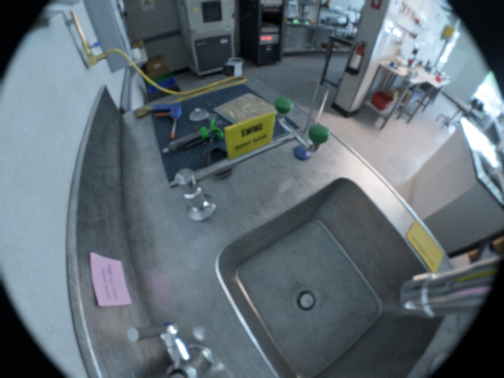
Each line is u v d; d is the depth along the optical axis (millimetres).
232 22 2126
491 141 1742
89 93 360
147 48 2343
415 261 274
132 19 1829
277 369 201
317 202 455
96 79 430
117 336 134
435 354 135
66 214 175
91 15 385
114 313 156
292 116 543
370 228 385
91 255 172
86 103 332
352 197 413
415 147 1812
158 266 279
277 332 381
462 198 591
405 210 337
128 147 468
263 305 428
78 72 303
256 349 203
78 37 305
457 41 2303
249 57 3090
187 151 443
